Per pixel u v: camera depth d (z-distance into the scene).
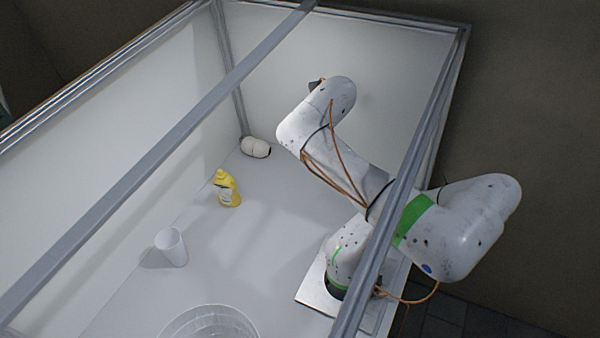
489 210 0.740
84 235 0.605
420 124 0.747
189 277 1.327
